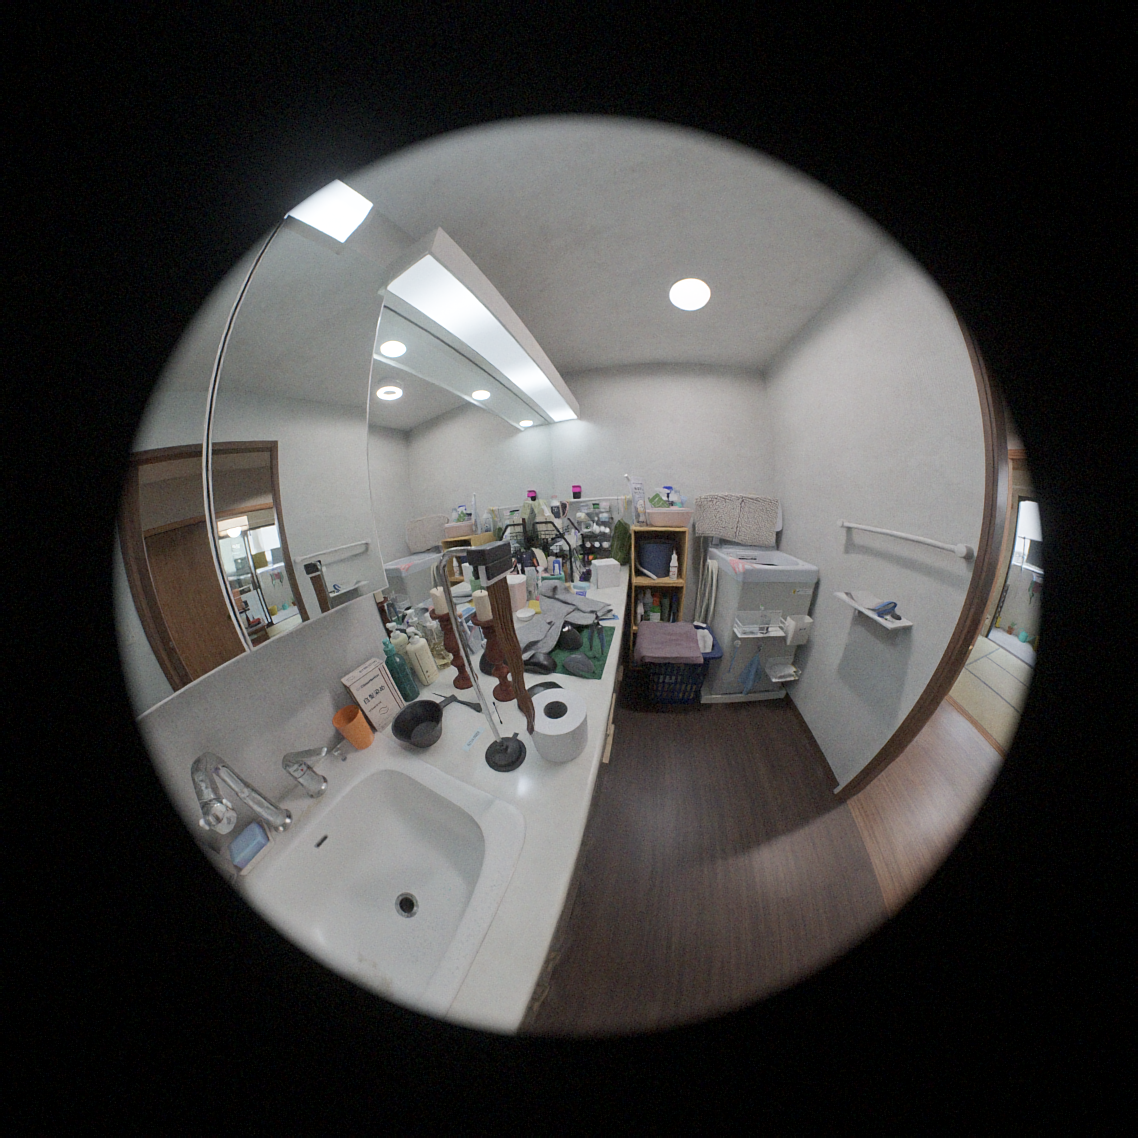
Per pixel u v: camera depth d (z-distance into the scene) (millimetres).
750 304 500
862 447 477
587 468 1642
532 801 275
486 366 737
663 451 1470
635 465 1553
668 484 1537
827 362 472
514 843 198
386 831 218
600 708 481
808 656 938
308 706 253
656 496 1380
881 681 407
